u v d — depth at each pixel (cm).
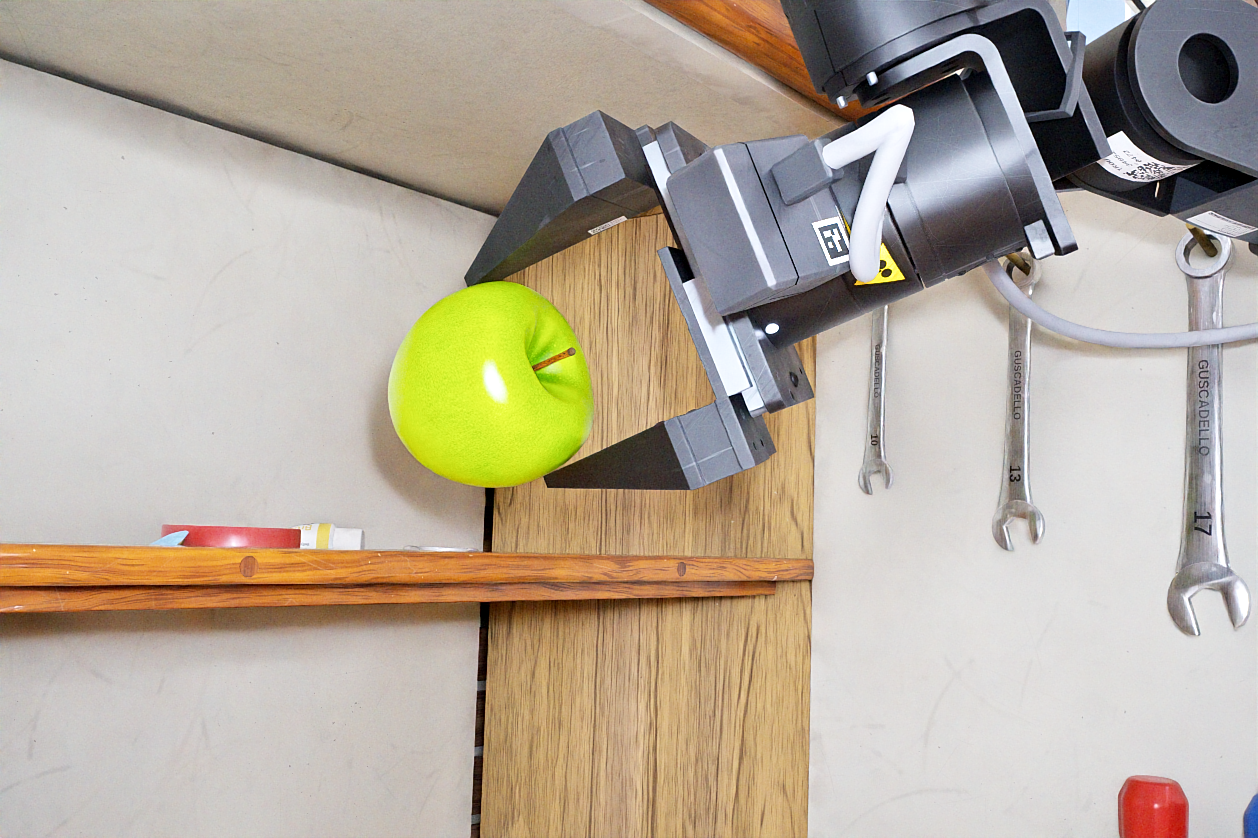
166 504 78.4
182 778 78.6
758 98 74.3
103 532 75.0
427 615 95.3
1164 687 66.1
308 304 87.4
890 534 77.0
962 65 41.7
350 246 90.5
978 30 40.1
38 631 71.8
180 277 79.7
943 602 74.4
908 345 77.4
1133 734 66.9
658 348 91.1
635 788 88.8
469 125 81.5
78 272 74.3
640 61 69.7
